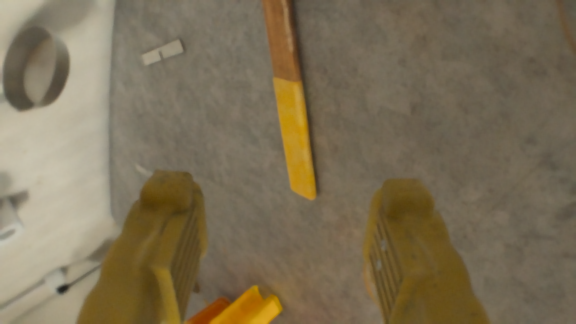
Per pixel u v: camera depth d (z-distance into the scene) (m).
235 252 0.478
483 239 0.204
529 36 0.141
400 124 0.213
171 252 0.109
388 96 0.211
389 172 0.235
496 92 0.164
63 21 0.392
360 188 0.261
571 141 0.146
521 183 0.173
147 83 0.447
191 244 0.125
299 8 0.227
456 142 0.192
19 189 0.621
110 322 0.089
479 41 0.159
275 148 0.312
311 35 0.231
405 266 0.108
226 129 0.356
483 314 0.095
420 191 0.125
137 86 0.476
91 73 0.513
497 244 0.198
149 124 0.502
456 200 0.207
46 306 1.426
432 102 0.192
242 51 0.287
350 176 0.263
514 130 0.165
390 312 0.114
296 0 0.226
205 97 0.358
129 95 0.514
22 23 0.347
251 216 0.399
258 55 0.275
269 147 0.318
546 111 0.149
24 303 1.257
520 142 0.165
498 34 0.151
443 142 0.198
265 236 0.396
